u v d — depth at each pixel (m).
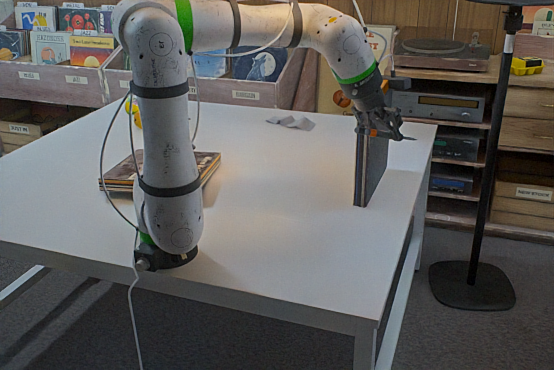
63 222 1.615
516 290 2.439
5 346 2.182
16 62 3.256
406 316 2.297
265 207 1.673
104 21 3.492
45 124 3.606
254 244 1.486
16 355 2.137
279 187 1.795
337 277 1.343
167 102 1.052
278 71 2.891
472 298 2.370
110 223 1.604
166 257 1.381
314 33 1.262
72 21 3.619
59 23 3.690
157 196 1.125
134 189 1.333
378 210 1.642
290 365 2.060
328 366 2.051
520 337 2.169
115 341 2.196
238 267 1.390
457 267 2.579
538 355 2.080
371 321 1.207
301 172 1.896
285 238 1.510
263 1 3.218
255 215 1.630
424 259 2.672
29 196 1.773
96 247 1.488
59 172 1.937
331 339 2.182
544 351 2.099
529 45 2.689
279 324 2.268
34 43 3.436
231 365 2.066
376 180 1.756
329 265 1.390
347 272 1.361
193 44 1.209
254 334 2.217
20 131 3.637
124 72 3.017
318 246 1.470
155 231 1.172
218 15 1.205
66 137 2.249
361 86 1.278
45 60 3.437
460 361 2.061
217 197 1.740
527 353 2.090
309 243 1.485
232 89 2.829
